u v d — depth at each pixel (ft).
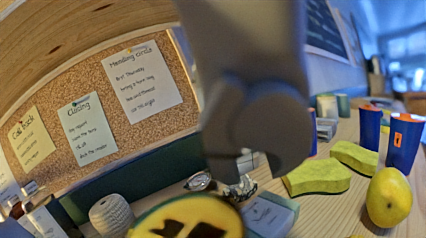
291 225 0.423
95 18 0.458
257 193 0.702
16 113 0.728
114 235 0.725
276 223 0.406
